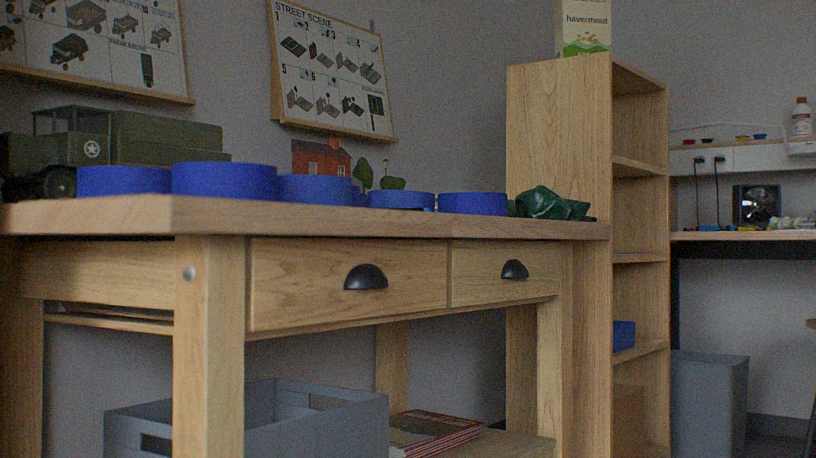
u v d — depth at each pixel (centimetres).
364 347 212.2
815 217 278.5
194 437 94.7
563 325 178.9
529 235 152.4
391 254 124.5
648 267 235.0
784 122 285.2
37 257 120.6
